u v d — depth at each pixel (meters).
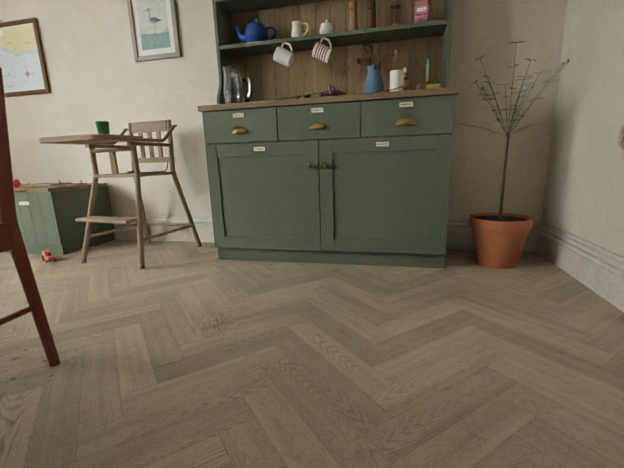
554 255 1.860
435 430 0.763
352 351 1.084
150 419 0.823
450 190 2.159
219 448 0.734
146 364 1.049
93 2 2.429
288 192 1.925
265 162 1.918
